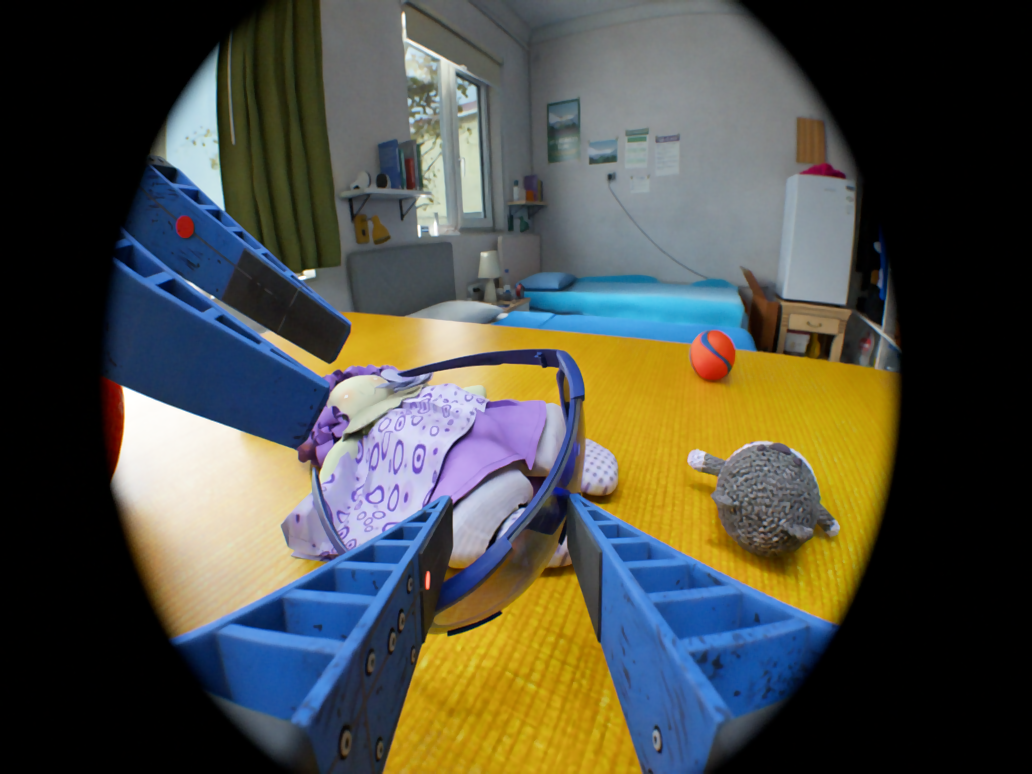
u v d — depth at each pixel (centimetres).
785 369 52.9
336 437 33.7
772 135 253.9
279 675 5.4
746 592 6.6
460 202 278.8
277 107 122.0
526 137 344.8
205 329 8.2
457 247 265.8
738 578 21.8
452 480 25.2
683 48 266.0
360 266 183.7
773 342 279.8
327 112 159.1
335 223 161.3
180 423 46.7
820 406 41.3
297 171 136.1
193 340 8.1
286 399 9.9
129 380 7.5
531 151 357.2
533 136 351.6
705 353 48.3
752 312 292.4
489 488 24.9
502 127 302.7
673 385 50.0
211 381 8.7
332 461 30.7
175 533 27.1
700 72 265.9
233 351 8.7
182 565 24.0
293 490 32.9
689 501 28.9
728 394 46.4
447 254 247.4
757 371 52.8
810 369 52.3
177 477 34.7
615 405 45.5
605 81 304.5
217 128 111.9
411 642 8.6
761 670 5.2
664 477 32.1
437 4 211.3
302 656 5.4
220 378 8.8
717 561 23.3
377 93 183.1
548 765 14.0
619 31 285.3
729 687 5.2
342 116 166.8
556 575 23.6
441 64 242.1
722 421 40.2
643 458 34.9
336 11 151.3
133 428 45.4
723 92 262.3
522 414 32.6
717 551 24.0
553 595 22.2
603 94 308.8
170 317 7.6
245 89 113.2
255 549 26.1
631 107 301.1
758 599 6.3
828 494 27.4
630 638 7.1
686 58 267.5
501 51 286.2
